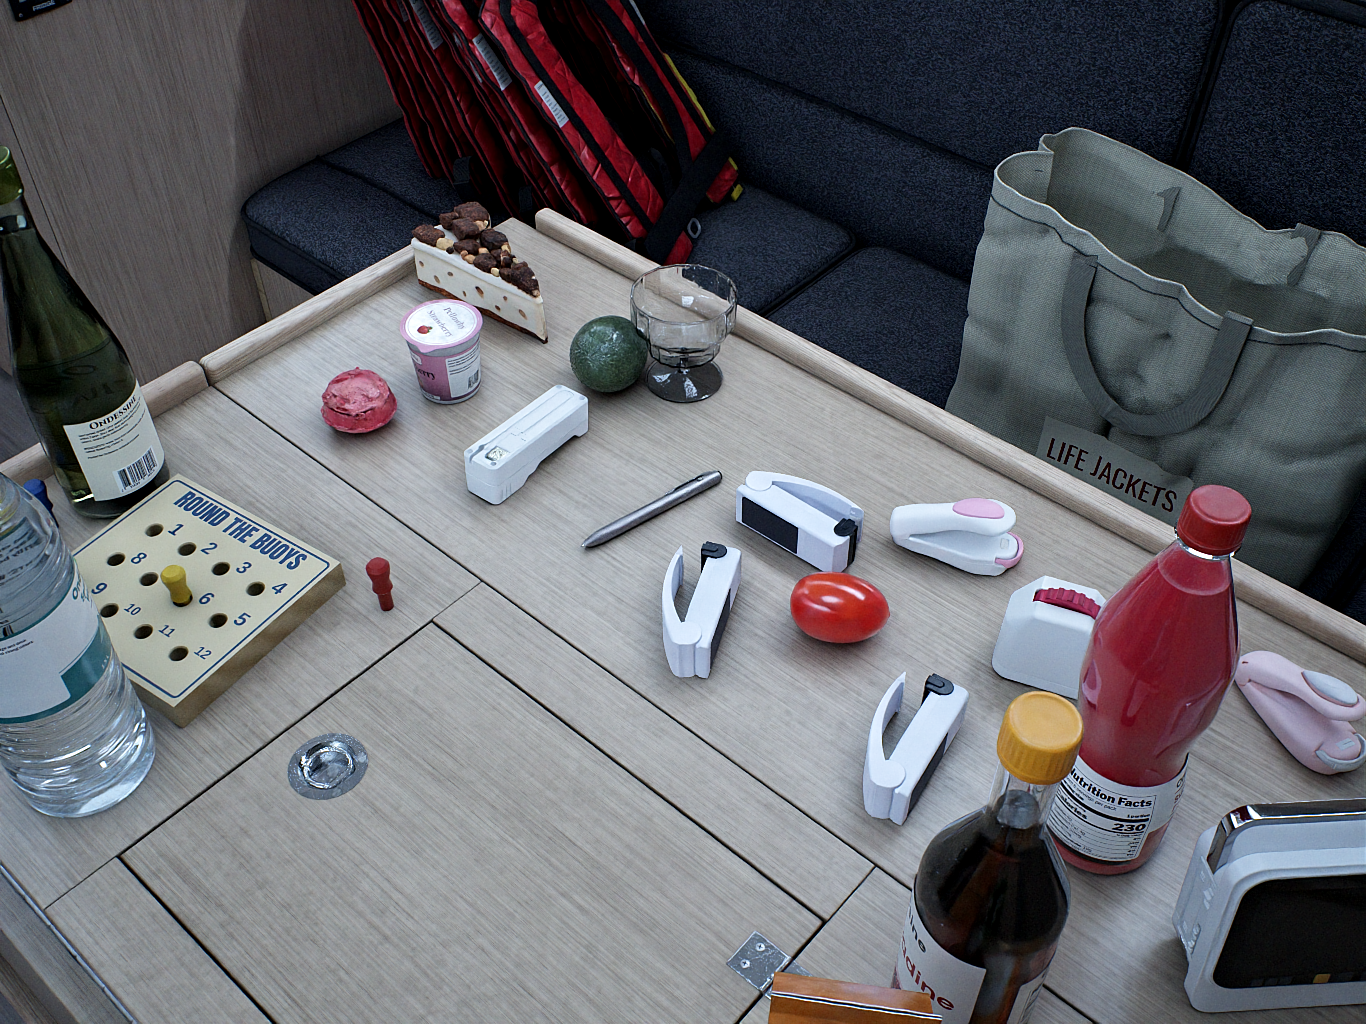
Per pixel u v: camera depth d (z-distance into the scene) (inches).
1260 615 38.69
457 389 44.96
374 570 37.49
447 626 38.42
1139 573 27.98
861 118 69.13
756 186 75.62
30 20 62.13
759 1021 30.15
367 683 36.97
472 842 33.42
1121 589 28.51
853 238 71.87
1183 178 52.82
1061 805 31.87
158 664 36.27
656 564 40.14
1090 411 52.88
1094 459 54.14
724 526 41.28
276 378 46.43
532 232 52.93
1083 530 41.15
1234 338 46.28
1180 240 54.29
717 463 43.32
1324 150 54.31
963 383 56.96
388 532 41.11
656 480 42.75
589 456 43.57
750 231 71.05
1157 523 40.36
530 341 47.92
